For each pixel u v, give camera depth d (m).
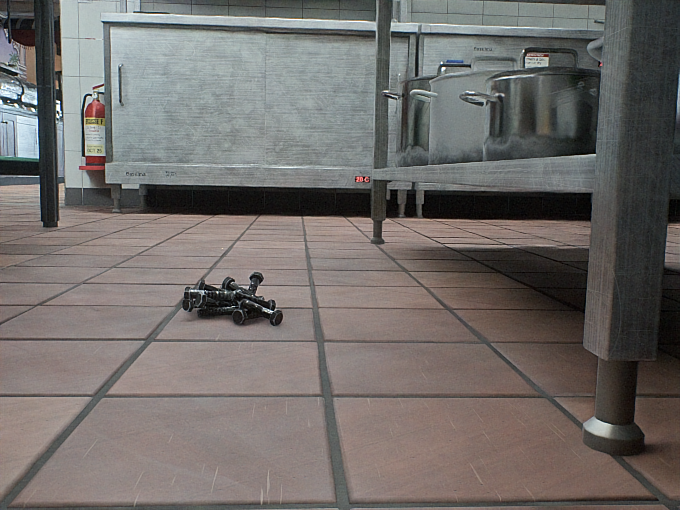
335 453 0.494
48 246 1.767
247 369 0.696
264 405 0.589
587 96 1.025
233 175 3.163
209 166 3.151
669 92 0.467
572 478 0.457
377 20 1.918
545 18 3.839
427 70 3.160
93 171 3.786
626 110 0.467
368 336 0.850
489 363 0.741
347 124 3.201
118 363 0.708
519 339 0.852
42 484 0.431
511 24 3.831
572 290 1.237
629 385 0.499
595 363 0.748
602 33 3.162
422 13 3.793
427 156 1.667
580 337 0.870
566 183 0.562
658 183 0.475
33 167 2.320
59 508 0.406
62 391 0.615
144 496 0.419
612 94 0.482
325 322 0.925
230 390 0.627
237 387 0.637
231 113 3.138
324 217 3.227
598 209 0.502
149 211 3.392
